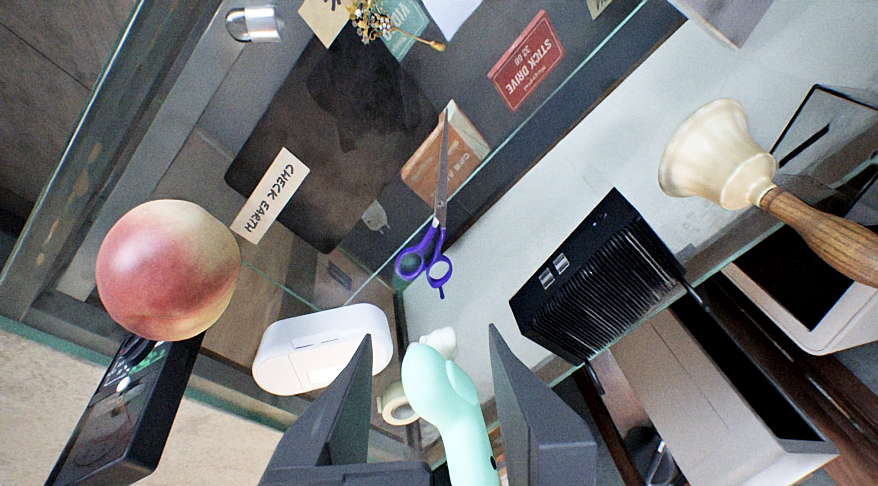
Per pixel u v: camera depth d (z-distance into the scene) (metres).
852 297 0.757
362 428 0.164
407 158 0.453
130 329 0.218
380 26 0.212
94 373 0.325
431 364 0.319
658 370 1.671
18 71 0.952
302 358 0.315
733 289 1.731
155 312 0.206
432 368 0.317
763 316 1.605
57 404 0.338
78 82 0.992
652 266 0.326
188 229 0.215
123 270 0.197
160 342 0.277
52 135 1.049
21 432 0.349
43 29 0.916
